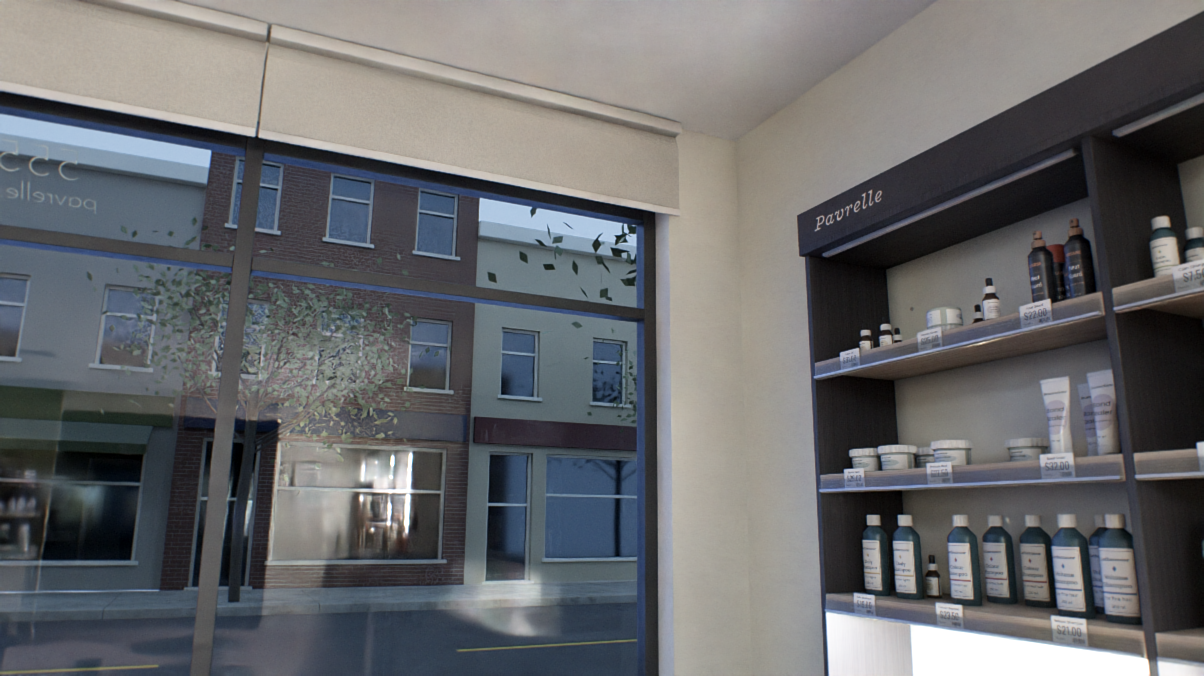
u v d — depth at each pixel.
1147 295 1.352
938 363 1.972
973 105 2.079
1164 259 1.394
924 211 1.847
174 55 2.241
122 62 2.179
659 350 2.849
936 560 2.029
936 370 2.064
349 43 2.442
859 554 2.054
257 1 2.259
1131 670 1.571
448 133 2.554
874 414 2.166
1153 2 1.673
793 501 2.570
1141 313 1.436
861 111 2.463
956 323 1.772
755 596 2.696
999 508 1.881
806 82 2.659
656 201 2.844
